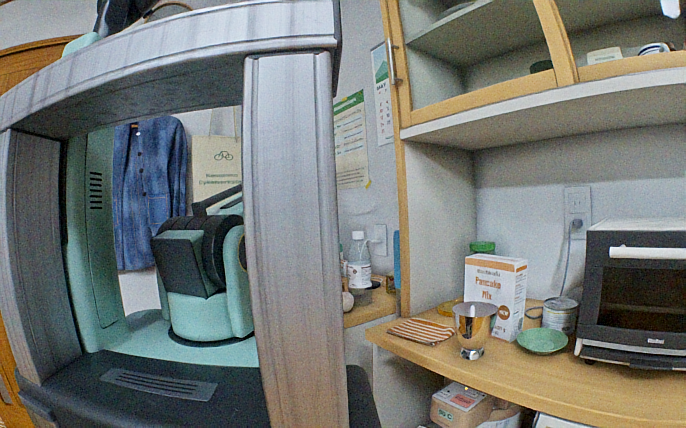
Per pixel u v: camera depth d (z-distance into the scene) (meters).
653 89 0.225
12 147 0.176
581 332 0.322
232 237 0.402
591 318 0.311
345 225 1.434
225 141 1.272
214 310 0.397
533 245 0.672
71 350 0.249
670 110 0.267
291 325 0.187
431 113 0.587
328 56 0.187
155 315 0.492
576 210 0.561
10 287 0.169
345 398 0.190
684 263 0.188
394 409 0.652
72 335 0.259
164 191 1.128
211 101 0.261
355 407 0.237
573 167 0.568
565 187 0.590
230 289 0.395
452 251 0.757
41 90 0.166
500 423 0.478
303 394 0.188
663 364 0.187
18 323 0.169
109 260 0.357
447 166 0.751
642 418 0.152
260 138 0.184
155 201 1.104
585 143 0.534
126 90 0.196
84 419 0.170
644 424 0.145
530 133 0.573
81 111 0.207
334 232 0.188
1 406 0.486
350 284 0.852
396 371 0.652
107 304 0.336
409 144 0.677
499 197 0.755
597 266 0.311
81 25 0.871
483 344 0.432
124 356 0.296
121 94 0.200
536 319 0.541
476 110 0.489
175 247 0.377
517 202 0.709
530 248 0.679
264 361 0.186
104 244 0.348
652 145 0.383
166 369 0.286
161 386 0.246
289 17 0.180
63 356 0.230
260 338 0.186
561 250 0.604
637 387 0.210
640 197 0.423
